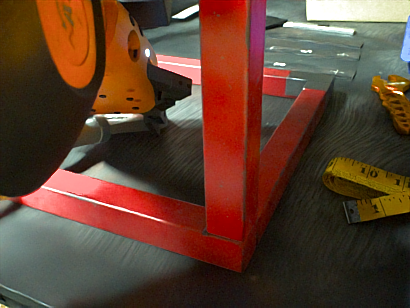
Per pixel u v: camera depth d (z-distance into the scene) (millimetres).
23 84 91
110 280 262
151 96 317
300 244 284
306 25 749
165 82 317
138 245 288
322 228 297
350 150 388
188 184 349
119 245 289
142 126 410
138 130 409
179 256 278
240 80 199
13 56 88
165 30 774
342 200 324
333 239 287
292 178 352
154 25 324
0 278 266
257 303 244
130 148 403
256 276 261
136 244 289
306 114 398
